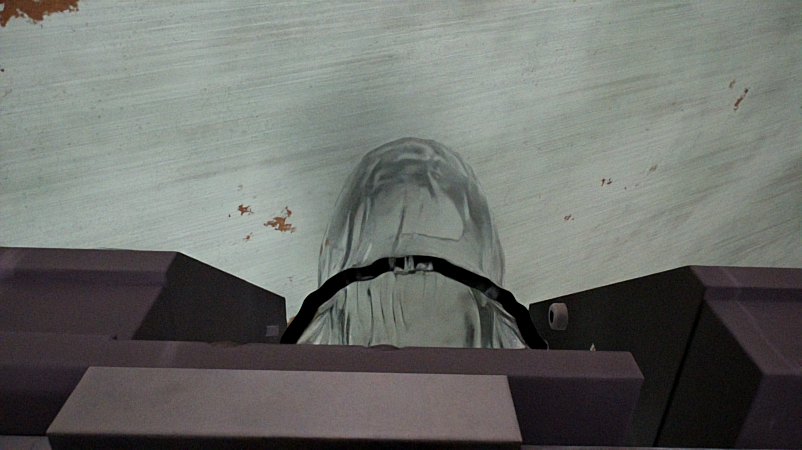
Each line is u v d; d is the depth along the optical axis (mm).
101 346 59
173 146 283
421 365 58
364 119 327
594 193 486
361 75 309
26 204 267
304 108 305
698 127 499
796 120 577
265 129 301
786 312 75
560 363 60
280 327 159
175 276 78
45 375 57
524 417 60
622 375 58
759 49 469
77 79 244
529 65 361
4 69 230
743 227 682
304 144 319
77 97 249
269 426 51
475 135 377
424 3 300
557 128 411
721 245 684
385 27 298
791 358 67
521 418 60
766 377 65
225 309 103
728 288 76
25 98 240
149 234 308
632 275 620
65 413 51
